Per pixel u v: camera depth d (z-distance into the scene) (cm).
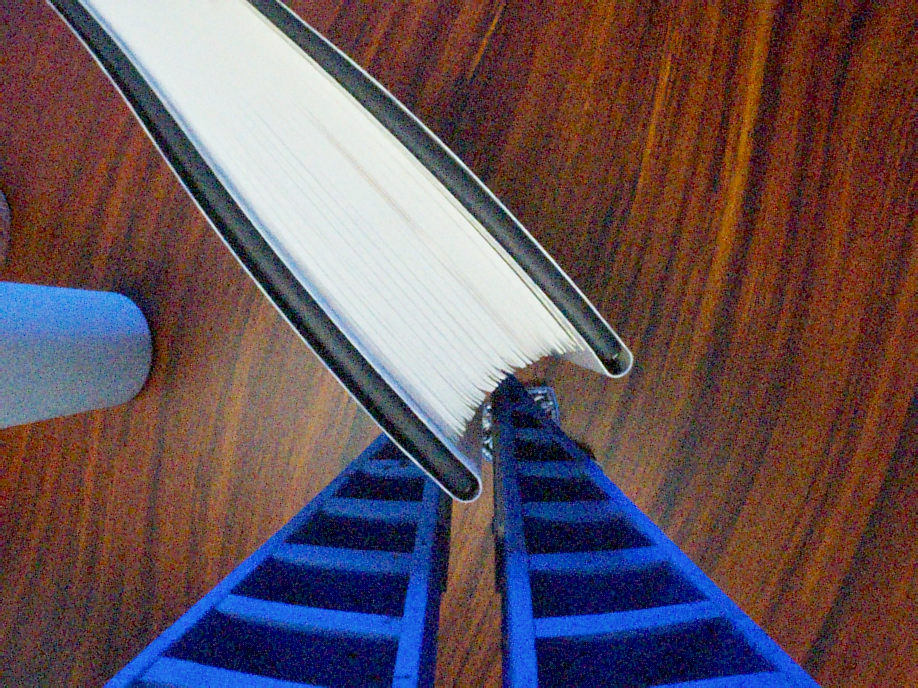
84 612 28.9
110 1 6.2
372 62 27.4
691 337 26.7
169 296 28.1
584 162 26.9
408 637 5.1
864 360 26.0
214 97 6.1
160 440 28.3
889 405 25.9
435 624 6.8
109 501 28.6
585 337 5.6
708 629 5.2
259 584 6.2
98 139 28.4
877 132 25.8
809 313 26.2
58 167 28.6
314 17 27.5
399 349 6.0
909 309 25.8
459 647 27.5
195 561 28.3
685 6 26.3
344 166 6.0
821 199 26.1
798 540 26.3
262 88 6.0
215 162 6.1
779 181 26.2
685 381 26.7
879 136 25.7
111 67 6.3
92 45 6.2
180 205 28.0
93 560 28.8
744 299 26.5
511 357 5.9
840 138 25.9
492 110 27.1
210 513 28.1
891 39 25.6
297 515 7.3
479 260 5.9
